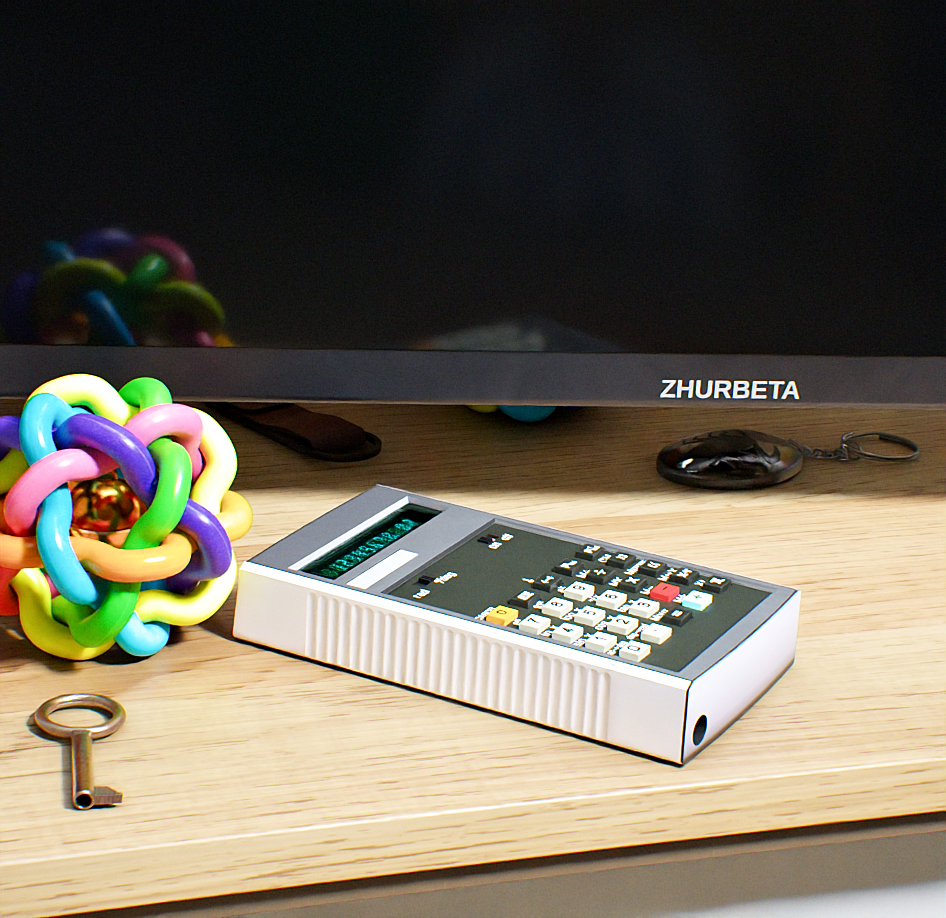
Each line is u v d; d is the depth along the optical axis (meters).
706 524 0.970
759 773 0.791
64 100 0.875
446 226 0.904
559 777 0.782
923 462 1.041
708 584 0.848
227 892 0.745
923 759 0.806
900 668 0.864
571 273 0.915
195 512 0.816
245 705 0.815
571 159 0.901
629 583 0.845
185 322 0.906
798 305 0.928
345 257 0.904
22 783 0.762
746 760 0.798
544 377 0.928
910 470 1.032
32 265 0.893
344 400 0.923
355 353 0.917
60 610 0.835
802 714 0.829
